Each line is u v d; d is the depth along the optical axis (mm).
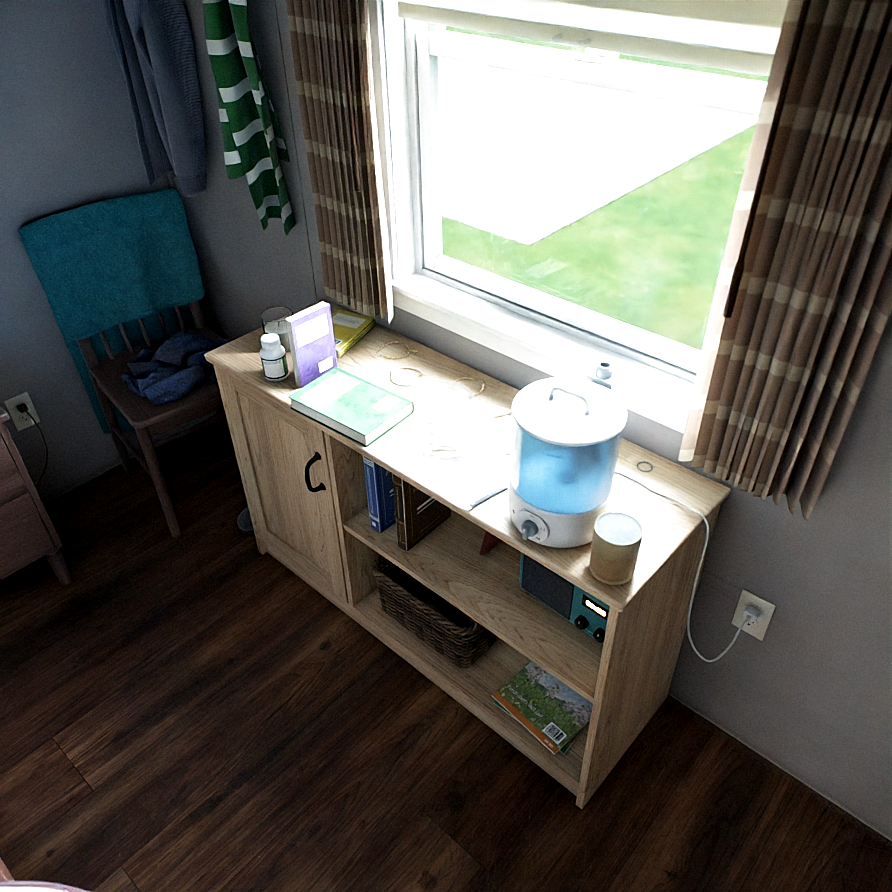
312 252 2101
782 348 1198
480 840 1692
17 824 1744
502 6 1383
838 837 1691
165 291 2429
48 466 2523
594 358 1601
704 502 1472
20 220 2154
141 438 2192
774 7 1098
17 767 1848
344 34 1463
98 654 2093
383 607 2058
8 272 2186
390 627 2036
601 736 1594
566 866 1648
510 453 1597
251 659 2069
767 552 1532
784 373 1224
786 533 1480
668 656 1767
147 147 2140
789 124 1051
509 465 1567
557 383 1344
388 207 1785
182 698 1981
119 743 1888
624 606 1282
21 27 1976
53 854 1692
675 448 1563
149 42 1912
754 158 1093
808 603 1525
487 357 1819
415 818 1731
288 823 1728
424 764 1828
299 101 1690
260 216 2032
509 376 1798
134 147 2304
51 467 2533
